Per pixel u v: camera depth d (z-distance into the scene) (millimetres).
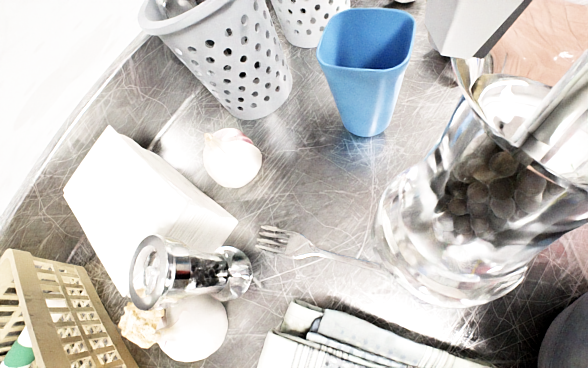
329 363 163
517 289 159
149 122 298
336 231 214
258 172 255
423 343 167
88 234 192
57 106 233
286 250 208
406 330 174
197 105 317
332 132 246
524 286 158
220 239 233
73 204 212
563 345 102
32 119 219
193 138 299
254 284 219
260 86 234
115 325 247
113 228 185
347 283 197
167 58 269
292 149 253
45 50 197
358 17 165
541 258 160
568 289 147
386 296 186
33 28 181
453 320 167
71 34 207
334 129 246
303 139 253
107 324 241
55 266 248
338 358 161
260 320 207
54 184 240
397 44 171
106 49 242
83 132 240
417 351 154
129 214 184
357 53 195
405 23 152
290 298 206
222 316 194
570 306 120
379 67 201
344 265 203
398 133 226
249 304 214
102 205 197
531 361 141
